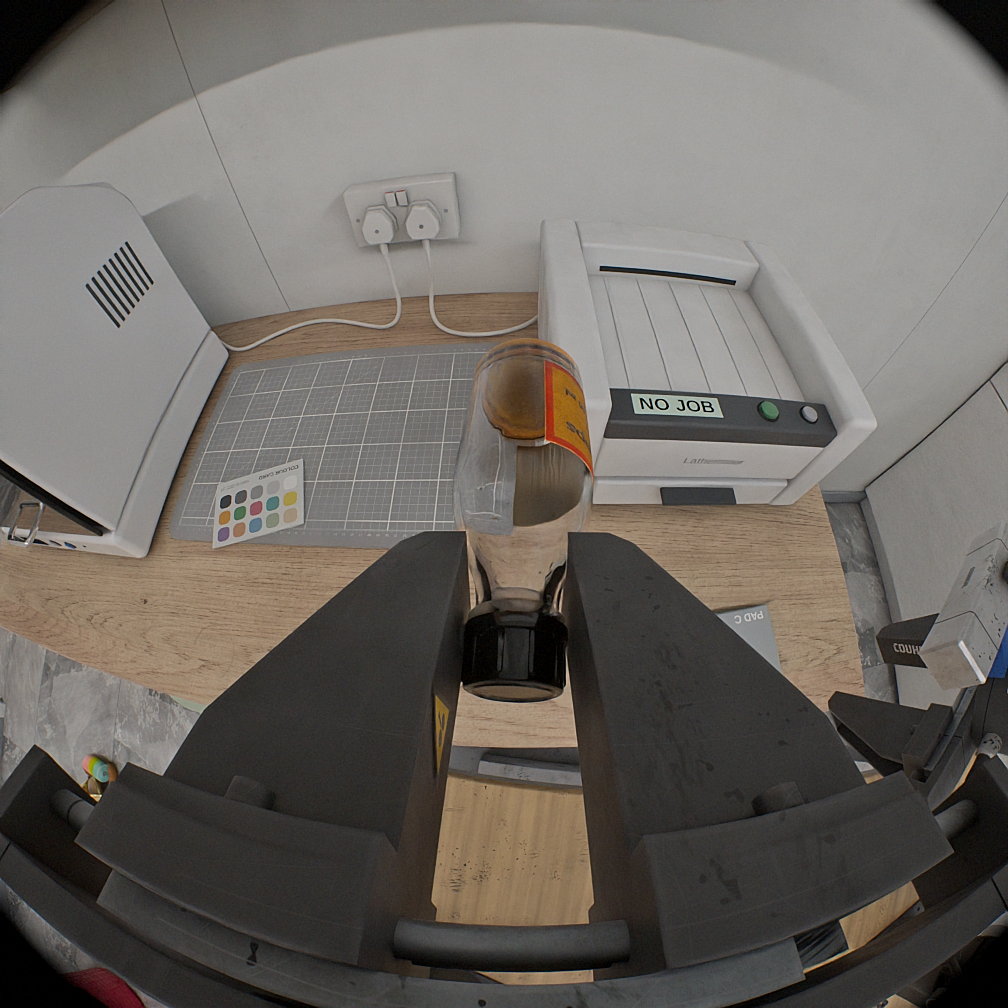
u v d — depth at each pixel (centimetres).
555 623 8.3
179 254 47.0
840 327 59.2
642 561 8.5
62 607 37.1
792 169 36.5
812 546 40.0
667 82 30.2
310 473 45.3
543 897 23.7
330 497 43.8
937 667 10.5
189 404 47.1
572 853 25.5
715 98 30.8
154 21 15.4
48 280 21.3
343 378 52.1
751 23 21.2
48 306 22.2
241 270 52.4
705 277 40.5
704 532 41.3
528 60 29.5
